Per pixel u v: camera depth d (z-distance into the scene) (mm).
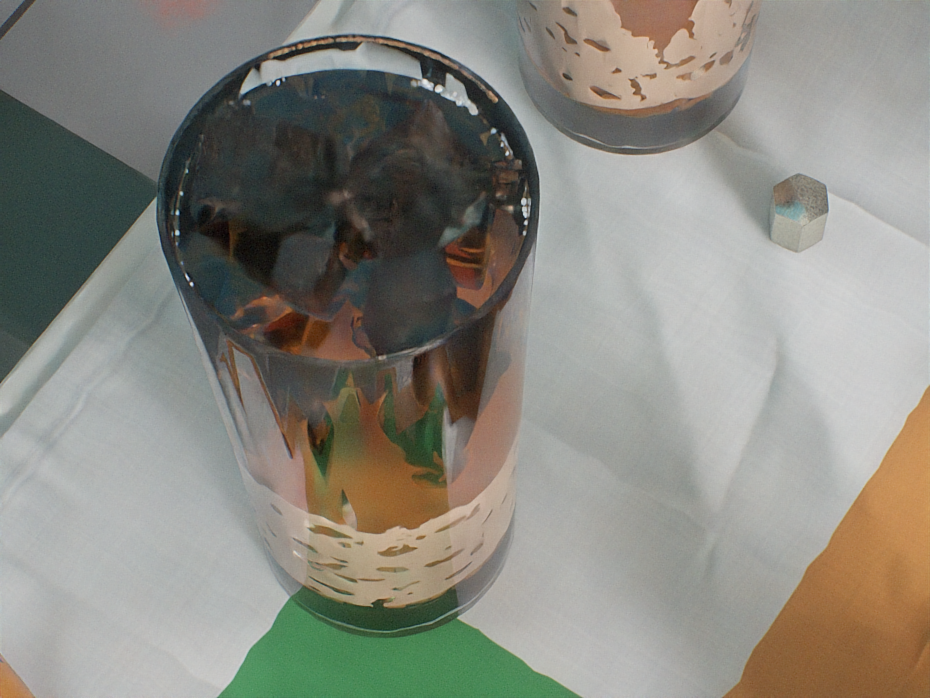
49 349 615
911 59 652
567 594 586
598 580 587
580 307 619
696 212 631
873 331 616
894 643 580
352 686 575
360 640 580
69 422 605
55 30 1686
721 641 580
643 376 611
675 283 622
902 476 599
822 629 582
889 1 660
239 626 582
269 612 583
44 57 1676
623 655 579
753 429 604
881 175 636
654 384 610
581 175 636
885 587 586
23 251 696
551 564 589
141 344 614
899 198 633
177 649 579
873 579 587
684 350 614
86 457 601
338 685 575
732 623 582
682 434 604
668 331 616
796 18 657
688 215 631
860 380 610
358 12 658
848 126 642
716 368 612
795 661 578
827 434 604
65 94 1663
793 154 638
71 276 692
